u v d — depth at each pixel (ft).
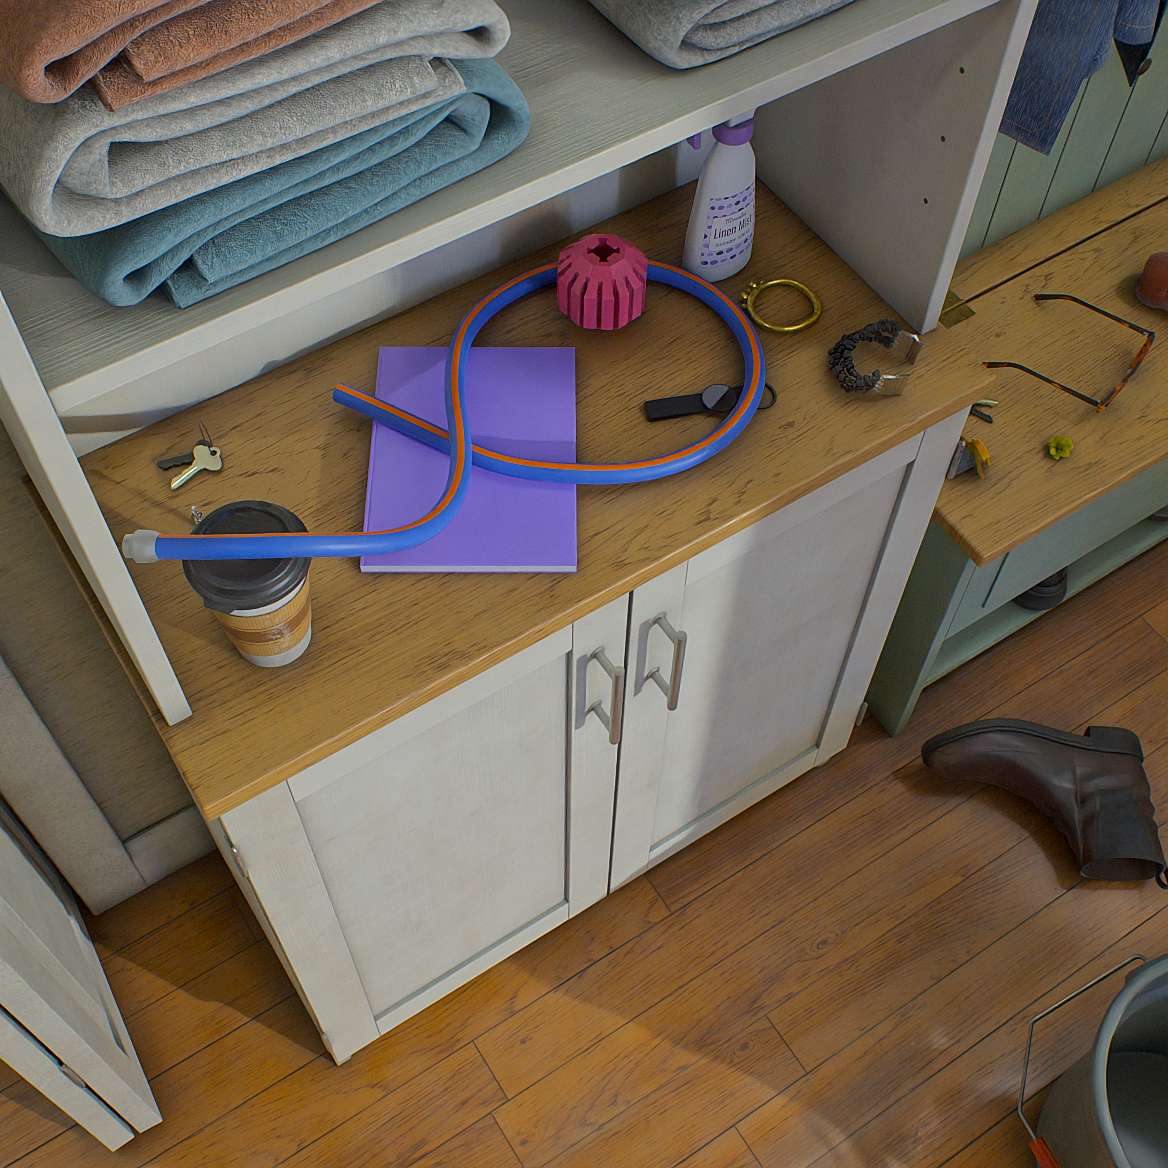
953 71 3.603
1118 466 5.357
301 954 4.457
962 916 6.022
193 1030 5.726
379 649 3.642
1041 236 6.000
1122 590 6.906
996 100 3.546
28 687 4.724
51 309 2.655
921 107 3.767
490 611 3.707
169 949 5.900
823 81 4.070
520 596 3.733
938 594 5.559
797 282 4.310
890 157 3.972
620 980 5.857
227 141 2.471
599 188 4.357
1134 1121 5.568
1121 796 6.060
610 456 3.982
